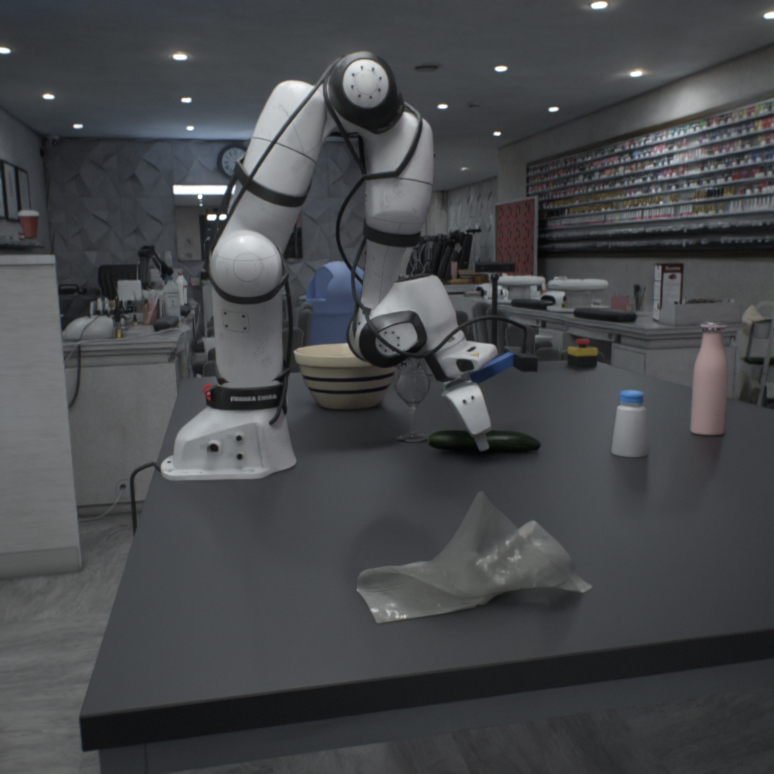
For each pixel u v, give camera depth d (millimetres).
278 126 1182
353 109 1150
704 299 4283
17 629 2329
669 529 971
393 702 647
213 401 1254
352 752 1727
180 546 941
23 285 2563
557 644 691
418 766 1676
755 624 722
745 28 4230
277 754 644
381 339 1244
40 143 7483
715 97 5083
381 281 1362
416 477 1216
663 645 692
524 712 686
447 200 14707
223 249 1137
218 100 5933
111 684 638
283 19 3935
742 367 4386
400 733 664
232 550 925
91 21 3916
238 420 1236
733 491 1120
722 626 719
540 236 7650
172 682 639
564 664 675
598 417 1634
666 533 958
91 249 7806
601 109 6539
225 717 618
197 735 616
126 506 3380
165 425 3336
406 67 4985
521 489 1146
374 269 1354
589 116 6747
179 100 5909
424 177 1234
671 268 3623
